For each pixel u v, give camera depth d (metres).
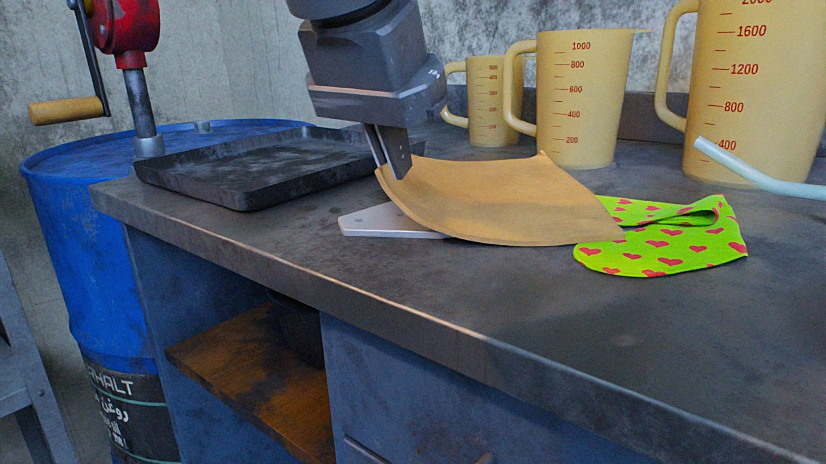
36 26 1.121
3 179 1.138
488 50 0.916
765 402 0.246
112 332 0.951
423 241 0.450
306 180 0.582
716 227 0.420
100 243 0.878
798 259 0.383
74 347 1.325
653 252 0.399
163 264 0.766
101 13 0.765
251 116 1.448
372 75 0.374
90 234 0.875
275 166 0.717
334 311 0.403
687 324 0.311
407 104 0.376
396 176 0.455
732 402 0.247
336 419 0.501
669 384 0.261
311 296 0.417
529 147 0.761
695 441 0.242
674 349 0.288
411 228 0.462
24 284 1.212
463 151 0.757
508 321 0.324
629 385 0.262
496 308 0.339
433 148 0.785
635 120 0.760
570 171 0.632
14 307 0.915
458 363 0.331
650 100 0.739
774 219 0.457
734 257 0.382
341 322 0.434
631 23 0.754
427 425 0.402
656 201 0.516
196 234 0.520
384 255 0.427
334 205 0.555
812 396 0.248
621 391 0.261
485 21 0.902
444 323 0.328
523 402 0.330
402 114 0.381
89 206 0.854
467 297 0.355
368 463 0.476
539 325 0.318
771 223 0.449
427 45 0.996
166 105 1.358
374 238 0.462
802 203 0.490
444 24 0.957
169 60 1.338
